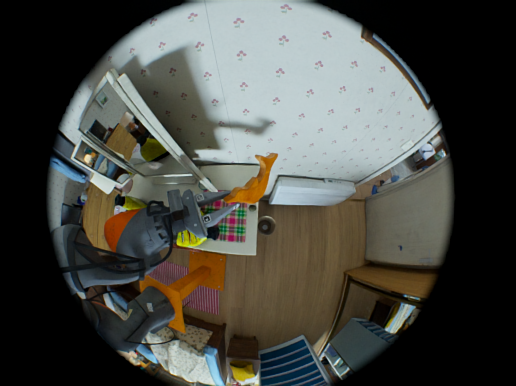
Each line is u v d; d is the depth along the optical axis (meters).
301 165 0.585
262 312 0.957
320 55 0.101
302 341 0.670
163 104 0.235
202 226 0.239
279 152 0.499
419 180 0.331
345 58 0.079
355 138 0.318
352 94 0.165
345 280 0.963
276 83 0.205
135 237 0.153
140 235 0.160
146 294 0.311
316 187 0.672
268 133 0.393
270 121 0.337
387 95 0.093
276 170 0.665
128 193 0.591
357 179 0.638
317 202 0.871
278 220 1.252
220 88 0.223
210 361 0.348
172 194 0.171
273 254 1.156
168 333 0.454
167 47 0.069
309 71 0.152
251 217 0.529
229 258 1.157
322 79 0.162
